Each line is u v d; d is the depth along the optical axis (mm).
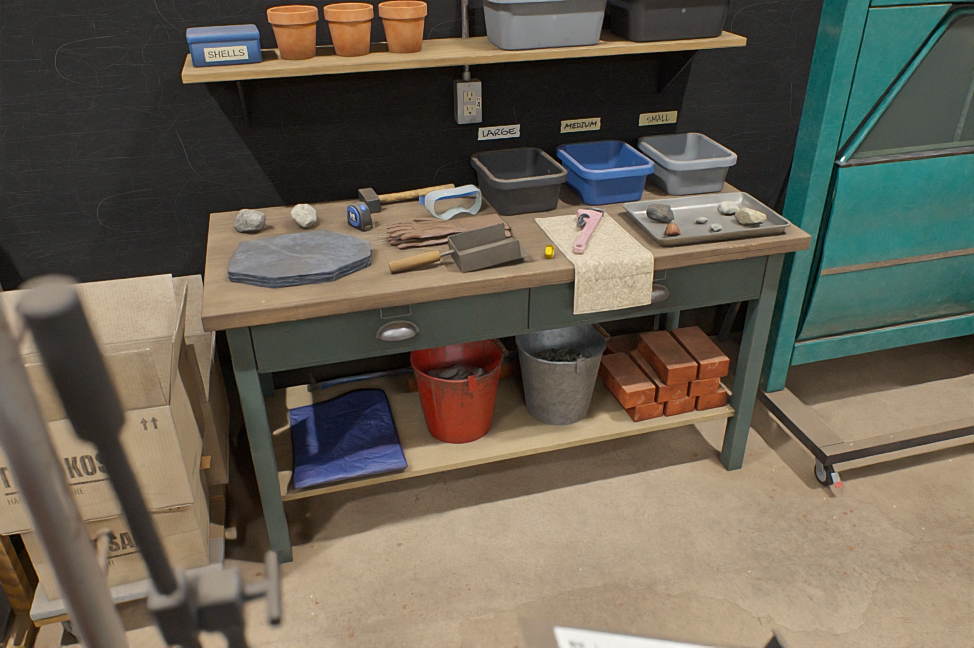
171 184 2126
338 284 1772
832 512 2245
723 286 2041
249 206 2213
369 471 2004
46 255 2127
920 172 2219
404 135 2235
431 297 1774
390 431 2213
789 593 1994
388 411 2292
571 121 2353
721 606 1960
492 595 1996
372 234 2018
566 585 2022
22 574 1882
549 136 2358
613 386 2280
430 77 2175
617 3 2087
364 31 1905
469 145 2303
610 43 2051
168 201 2146
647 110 2404
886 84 2065
